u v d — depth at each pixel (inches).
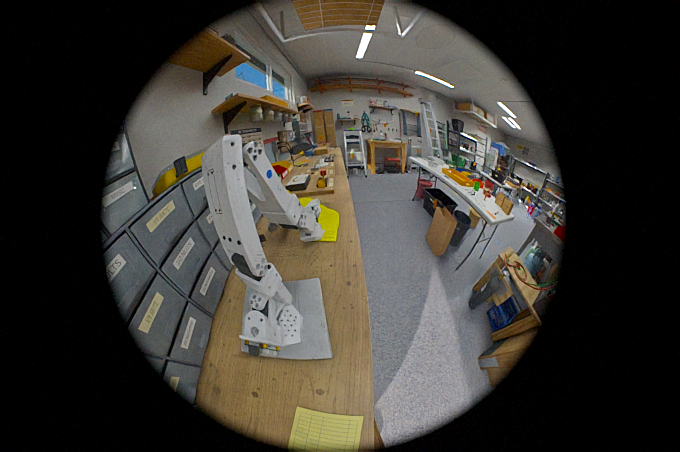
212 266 8.89
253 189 6.22
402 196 93.18
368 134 125.82
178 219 5.45
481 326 15.72
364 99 101.38
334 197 21.93
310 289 9.53
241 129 24.72
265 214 7.67
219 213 4.08
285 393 2.89
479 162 116.18
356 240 14.19
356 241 14.08
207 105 10.74
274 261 12.82
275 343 4.39
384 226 69.92
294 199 7.54
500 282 15.77
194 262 6.71
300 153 62.74
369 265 52.63
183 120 7.19
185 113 6.88
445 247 46.56
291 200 7.55
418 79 61.81
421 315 31.37
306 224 9.29
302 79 74.11
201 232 8.26
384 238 63.25
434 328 25.55
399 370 17.72
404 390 11.13
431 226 53.64
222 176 3.28
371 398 2.54
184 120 7.39
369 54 39.65
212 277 8.51
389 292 41.83
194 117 9.19
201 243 7.97
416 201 86.46
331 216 17.62
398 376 16.01
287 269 12.00
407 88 81.99
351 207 19.17
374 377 17.77
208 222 9.15
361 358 5.34
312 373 4.54
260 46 13.40
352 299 9.26
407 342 25.17
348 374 4.40
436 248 48.14
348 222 16.65
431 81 55.28
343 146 135.17
